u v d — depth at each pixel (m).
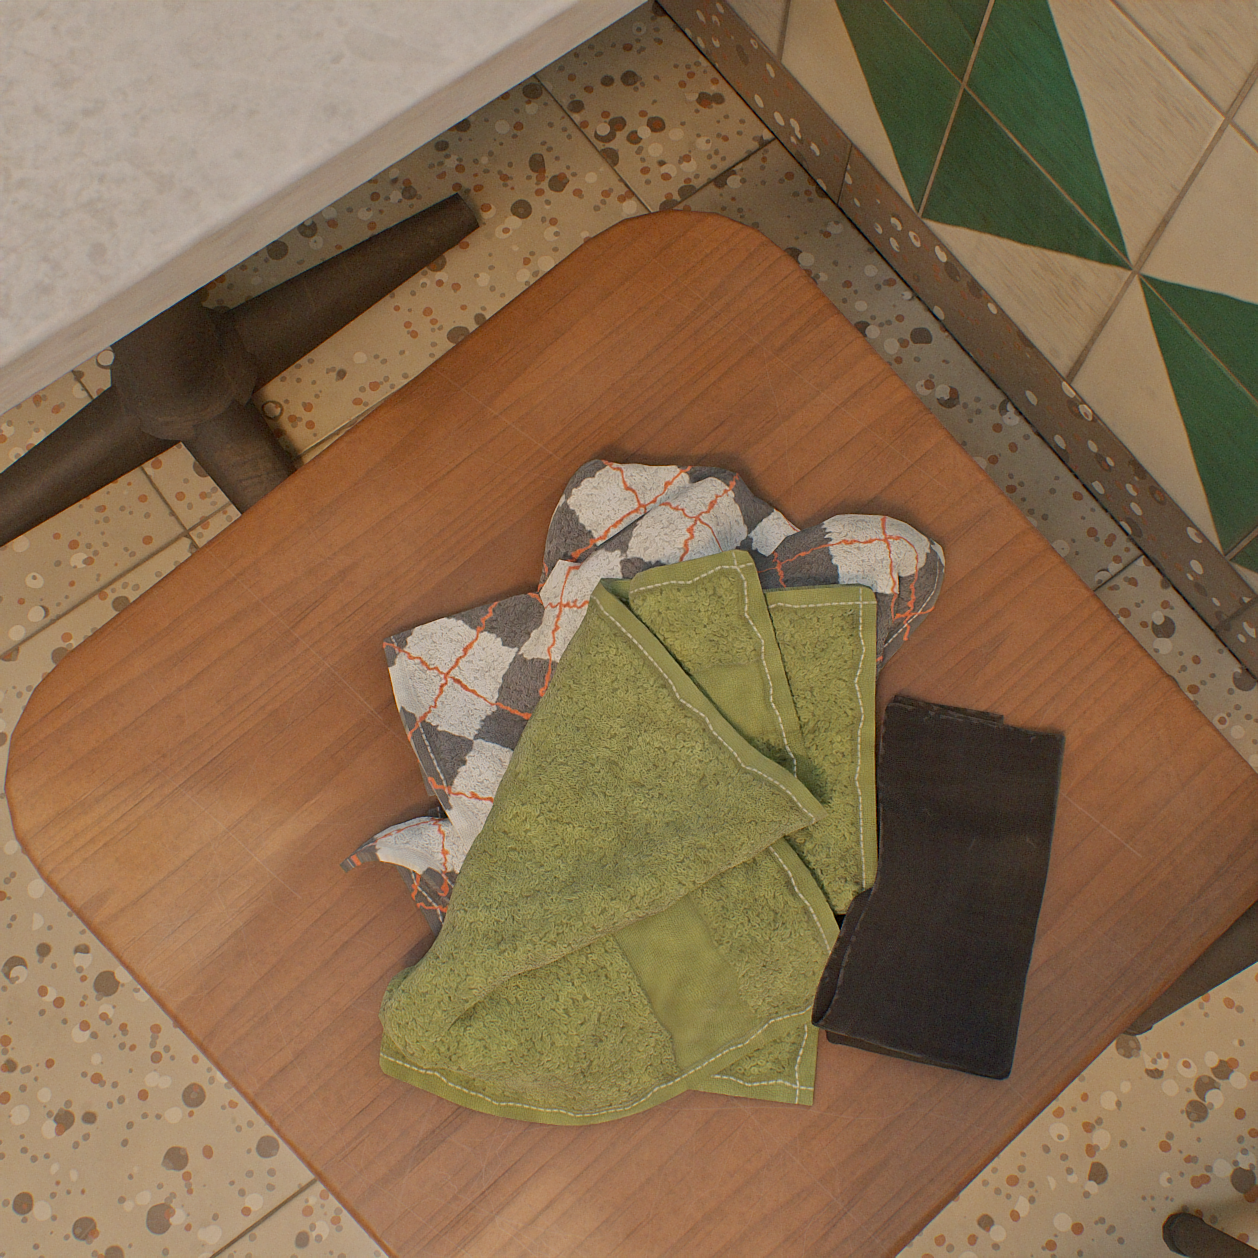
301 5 0.406
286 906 0.632
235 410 1.126
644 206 1.224
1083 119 0.903
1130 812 0.641
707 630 0.615
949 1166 0.604
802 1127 0.608
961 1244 1.019
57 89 0.399
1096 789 0.643
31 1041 1.056
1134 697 0.653
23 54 0.402
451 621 0.650
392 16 0.404
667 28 1.265
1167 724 0.650
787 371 0.694
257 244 0.406
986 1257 1.017
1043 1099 0.611
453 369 0.695
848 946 0.602
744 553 0.606
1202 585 1.102
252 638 0.662
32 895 1.082
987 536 0.673
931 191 1.091
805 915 0.597
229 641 0.662
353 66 0.401
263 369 1.159
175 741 0.650
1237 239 0.854
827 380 0.692
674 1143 0.607
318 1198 1.029
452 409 0.690
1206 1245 0.954
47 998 1.064
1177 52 0.807
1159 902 0.631
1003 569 0.669
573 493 0.655
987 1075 0.610
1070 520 1.152
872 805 0.620
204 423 1.123
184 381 1.089
